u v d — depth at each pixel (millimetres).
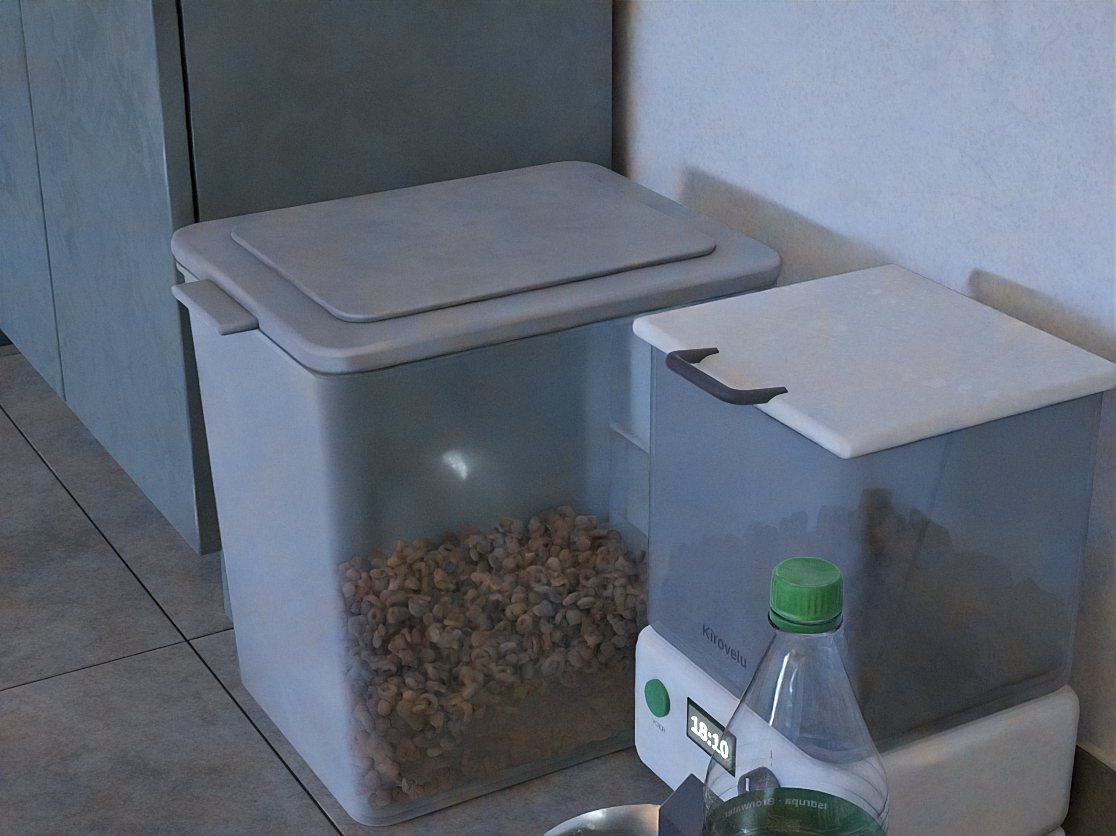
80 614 1464
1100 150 1062
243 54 1301
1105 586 1129
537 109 1427
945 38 1152
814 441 945
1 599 1485
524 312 1115
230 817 1230
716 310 1081
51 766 1282
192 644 1424
